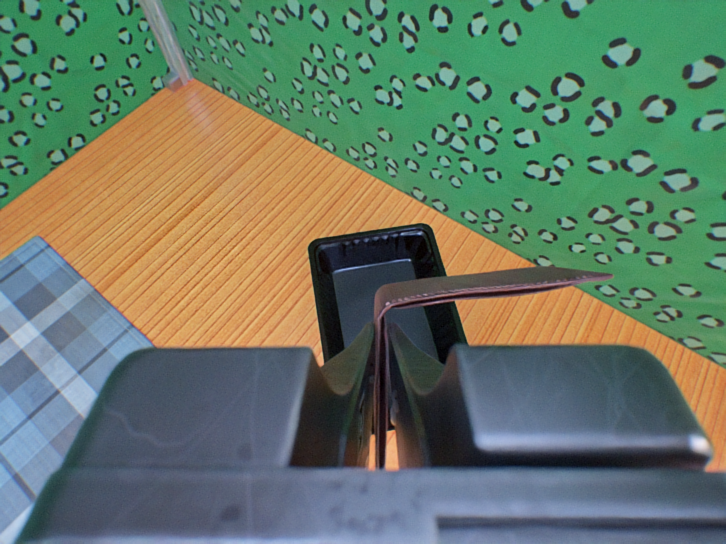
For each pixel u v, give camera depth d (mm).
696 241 327
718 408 403
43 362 400
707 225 311
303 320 431
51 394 387
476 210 456
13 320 419
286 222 487
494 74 317
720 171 276
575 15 255
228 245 470
